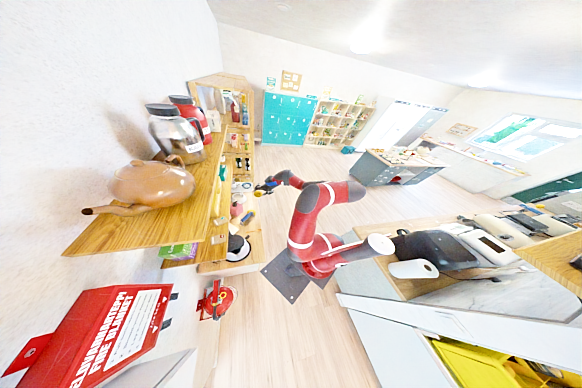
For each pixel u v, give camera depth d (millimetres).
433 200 3143
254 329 1156
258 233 982
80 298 248
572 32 891
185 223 306
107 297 254
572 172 2753
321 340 1166
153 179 262
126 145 373
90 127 288
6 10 193
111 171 327
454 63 1955
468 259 758
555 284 613
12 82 194
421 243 847
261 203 2266
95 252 243
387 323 903
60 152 239
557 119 2860
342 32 1636
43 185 216
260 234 979
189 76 870
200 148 462
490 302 578
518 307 501
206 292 877
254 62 2698
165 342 476
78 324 225
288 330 1182
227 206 721
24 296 192
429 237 840
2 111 184
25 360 187
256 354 1056
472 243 869
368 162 2812
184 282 633
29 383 182
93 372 222
